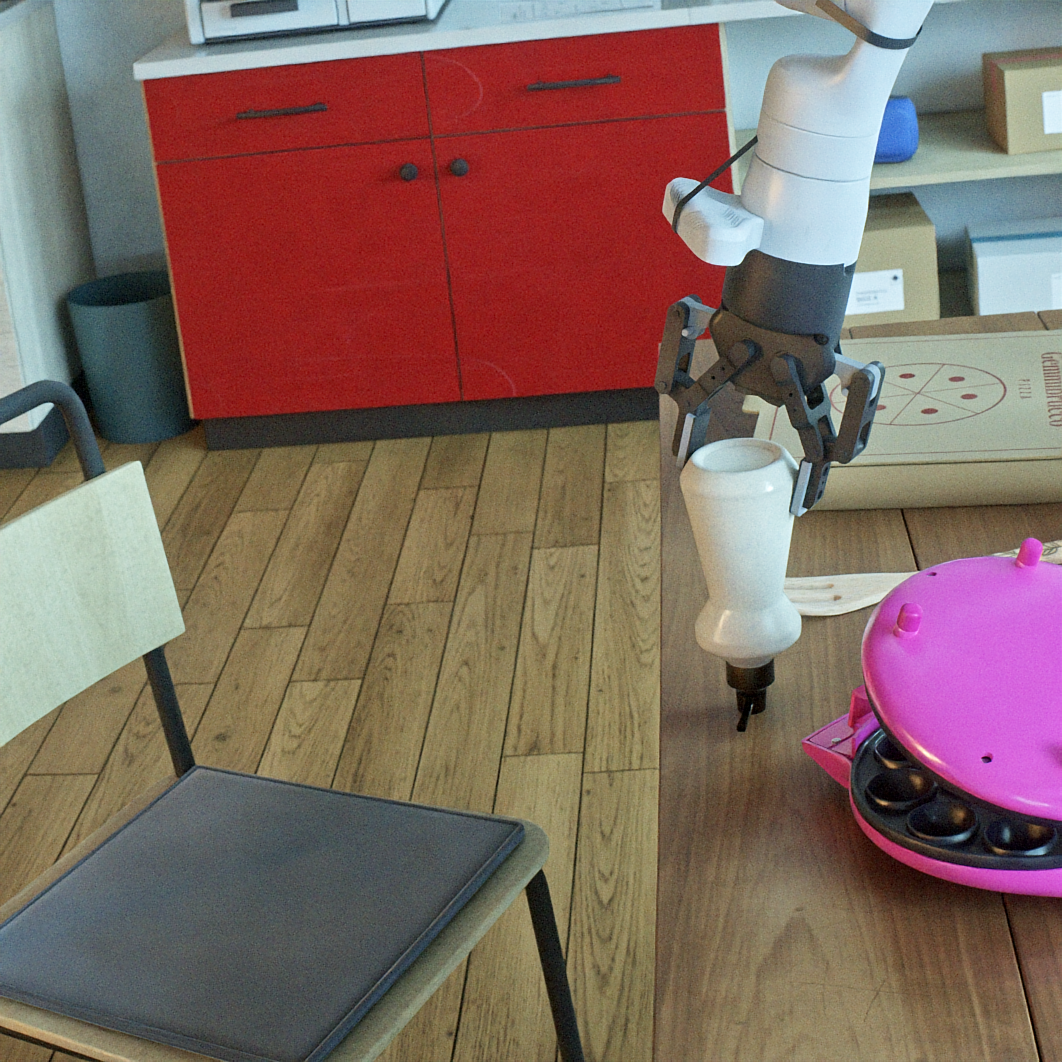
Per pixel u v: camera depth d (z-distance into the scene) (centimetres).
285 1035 144.0
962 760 96.8
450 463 383.9
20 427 404.4
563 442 385.7
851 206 113.0
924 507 151.5
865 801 106.1
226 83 381.3
